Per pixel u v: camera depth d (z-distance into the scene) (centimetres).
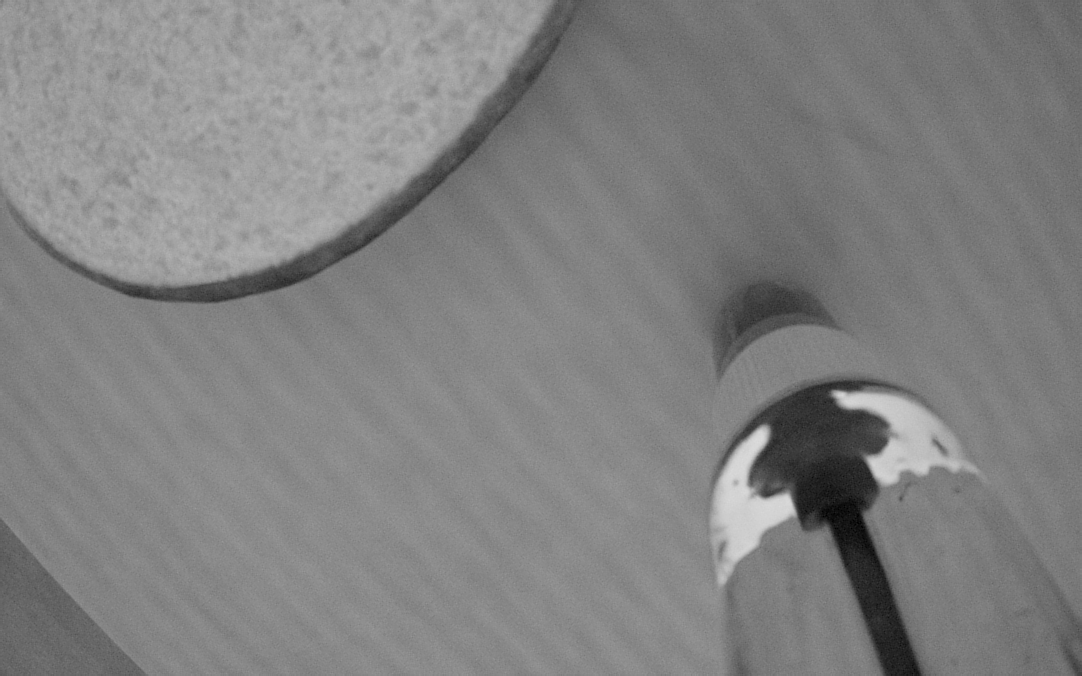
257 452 16.4
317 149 11.8
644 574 16.7
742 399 10.7
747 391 10.8
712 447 15.7
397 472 16.3
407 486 16.4
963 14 12.9
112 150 12.0
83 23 11.4
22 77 11.7
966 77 13.3
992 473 15.5
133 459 16.6
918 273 14.4
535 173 14.4
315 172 11.9
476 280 15.1
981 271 14.3
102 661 138.0
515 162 14.4
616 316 15.1
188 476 16.7
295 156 11.9
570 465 16.1
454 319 15.3
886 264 14.4
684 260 14.7
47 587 133.7
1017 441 15.2
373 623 17.5
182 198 12.2
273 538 17.0
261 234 12.3
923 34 13.1
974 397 15.0
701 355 15.2
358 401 15.9
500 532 16.6
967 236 14.1
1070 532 15.8
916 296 14.5
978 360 14.8
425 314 15.3
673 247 14.6
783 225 14.3
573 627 17.2
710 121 13.9
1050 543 15.9
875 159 13.9
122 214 12.3
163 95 11.7
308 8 11.2
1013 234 14.0
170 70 11.6
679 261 14.7
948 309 14.6
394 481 16.4
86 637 136.4
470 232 14.8
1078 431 15.1
